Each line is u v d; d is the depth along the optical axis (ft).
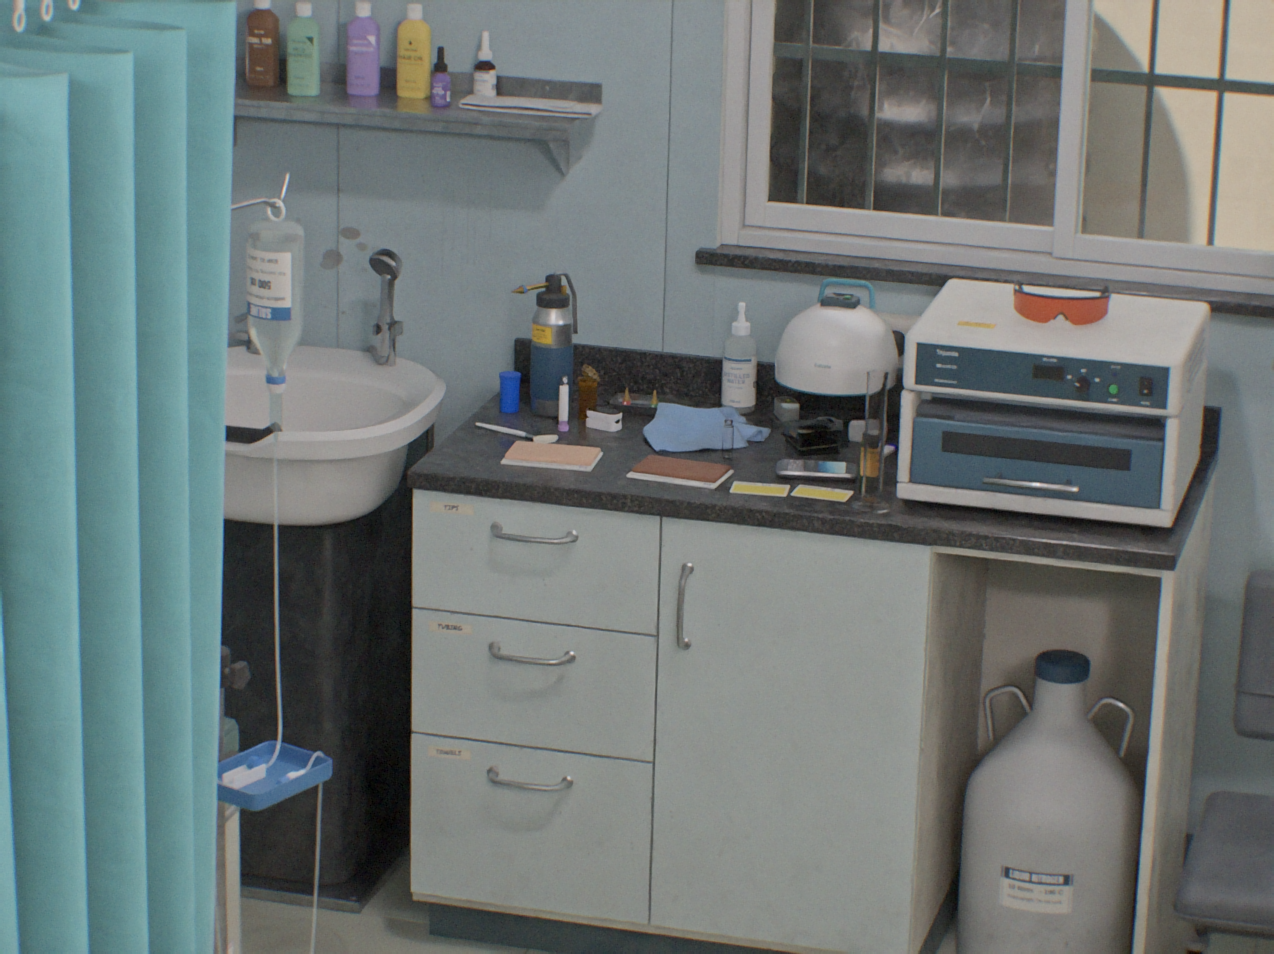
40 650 9.134
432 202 20.480
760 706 18.675
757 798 18.831
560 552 18.728
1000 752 19.271
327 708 20.015
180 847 10.083
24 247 8.811
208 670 10.406
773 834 18.867
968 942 19.448
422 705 19.204
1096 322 18.439
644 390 20.367
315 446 19.133
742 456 19.187
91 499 9.390
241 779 14.194
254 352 20.644
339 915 20.115
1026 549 17.994
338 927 19.959
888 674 18.430
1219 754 20.159
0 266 8.826
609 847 19.149
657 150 20.027
